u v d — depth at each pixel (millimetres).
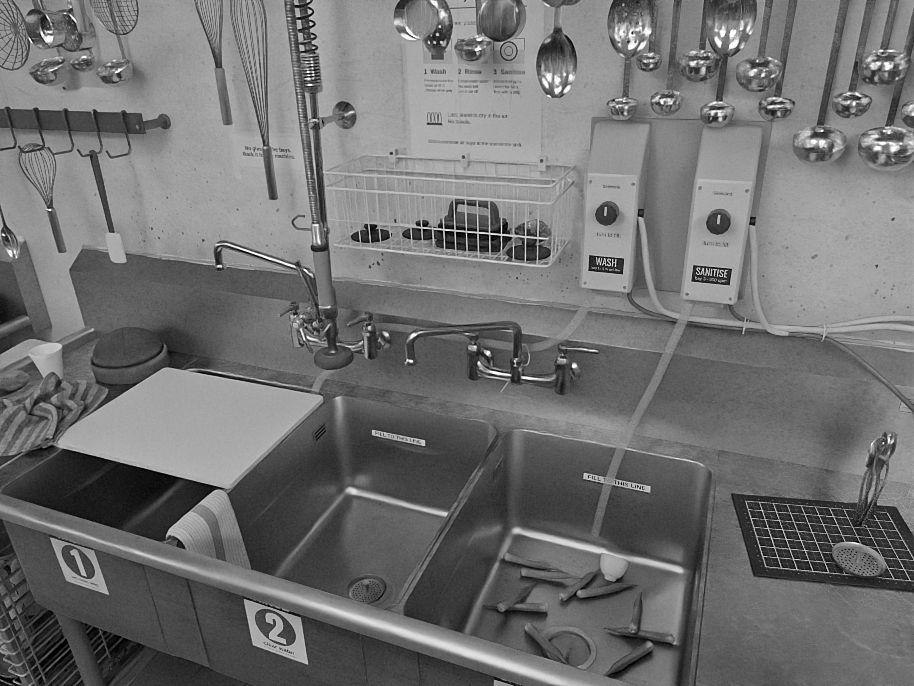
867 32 1152
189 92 1732
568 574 1590
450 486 1776
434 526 1781
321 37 1543
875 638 1071
